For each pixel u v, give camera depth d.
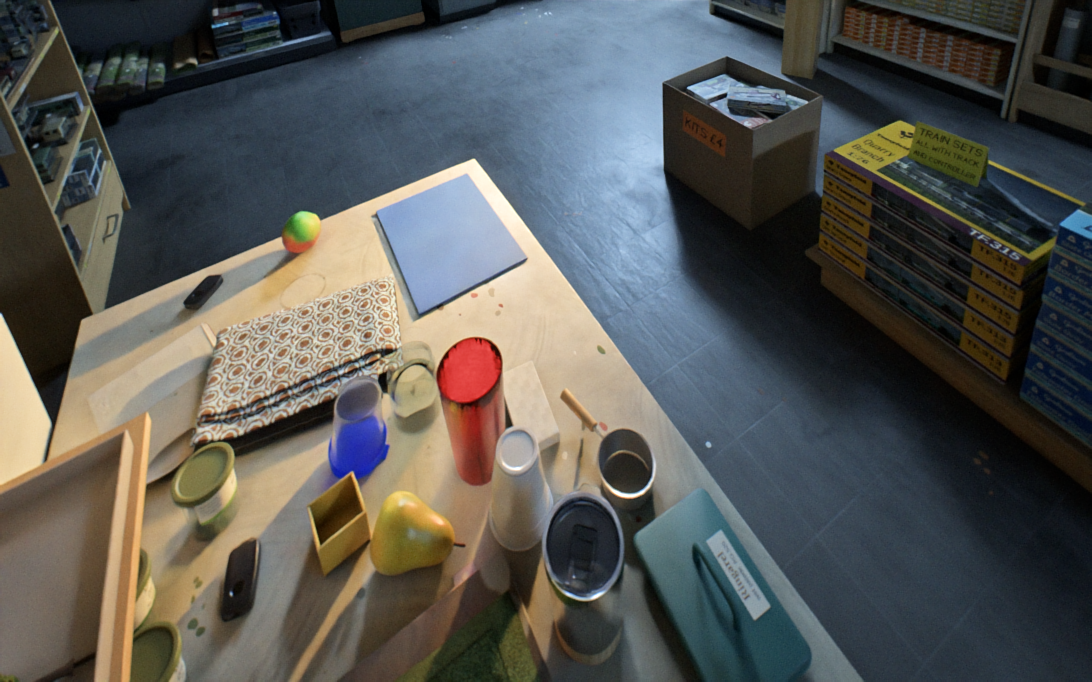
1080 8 2.626
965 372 1.620
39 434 0.896
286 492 0.807
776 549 1.386
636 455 0.808
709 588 0.666
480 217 1.234
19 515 0.664
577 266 2.131
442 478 0.802
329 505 0.763
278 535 0.766
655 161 2.664
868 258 1.823
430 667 0.614
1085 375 1.410
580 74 3.505
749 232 2.237
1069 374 1.439
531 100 3.254
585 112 3.095
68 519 0.655
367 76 3.699
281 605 0.705
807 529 1.416
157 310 1.104
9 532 0.651
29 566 0.621
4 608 0.592
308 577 0.725
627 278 2.069
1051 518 1.424
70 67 2.429
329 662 0.660
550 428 0.830
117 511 0.635
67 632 0.571
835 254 1.927
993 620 1.273
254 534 0.770
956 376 1.680
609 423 0.846
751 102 2.266
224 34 3.737
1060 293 1.407
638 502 0.750
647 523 0.742
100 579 0.604
